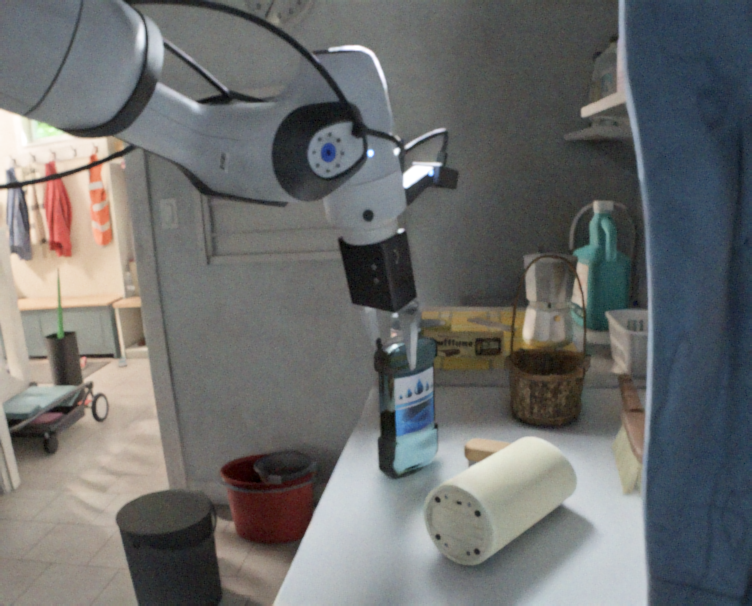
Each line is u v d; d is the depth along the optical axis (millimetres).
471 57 2211
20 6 375
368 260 765
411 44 2218
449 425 1083
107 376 4940
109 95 452
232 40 2280
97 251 5485
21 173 5194
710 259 240
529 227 2406
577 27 2124
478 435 1041
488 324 1667
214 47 2296
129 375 4932
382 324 2613
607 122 1783
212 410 2843
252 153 611
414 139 2342
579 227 2382
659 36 225
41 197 5267
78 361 4184
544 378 1025
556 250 2424
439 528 724
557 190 2344
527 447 770
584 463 935
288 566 2528
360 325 2626
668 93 225
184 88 2364
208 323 2701
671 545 308
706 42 218
